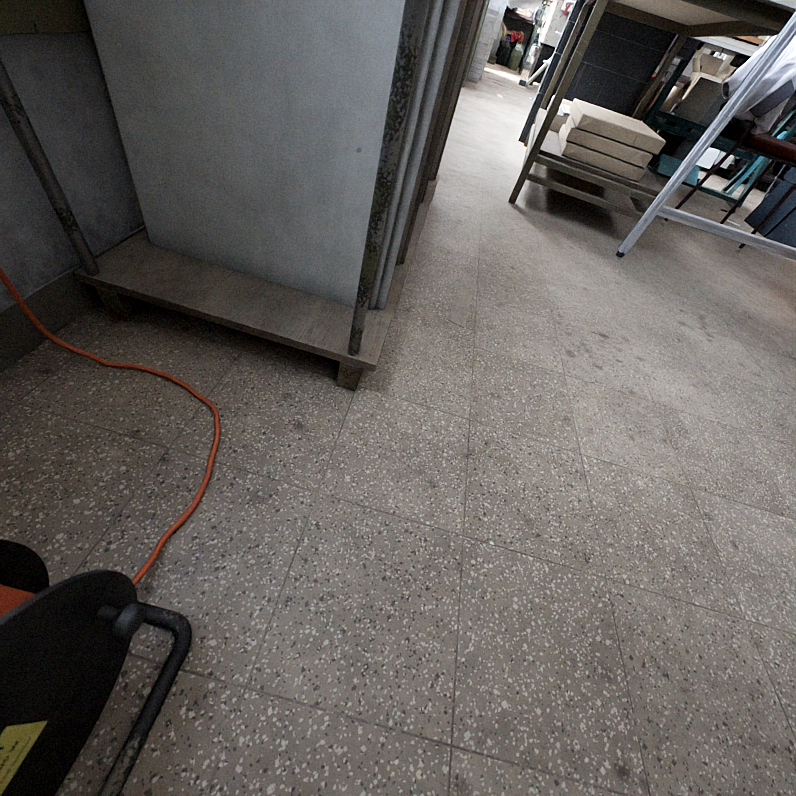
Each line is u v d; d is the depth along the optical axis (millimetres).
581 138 1466
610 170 1500
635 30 2067
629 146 1444
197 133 563
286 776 358
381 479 594
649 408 878
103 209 665
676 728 457
